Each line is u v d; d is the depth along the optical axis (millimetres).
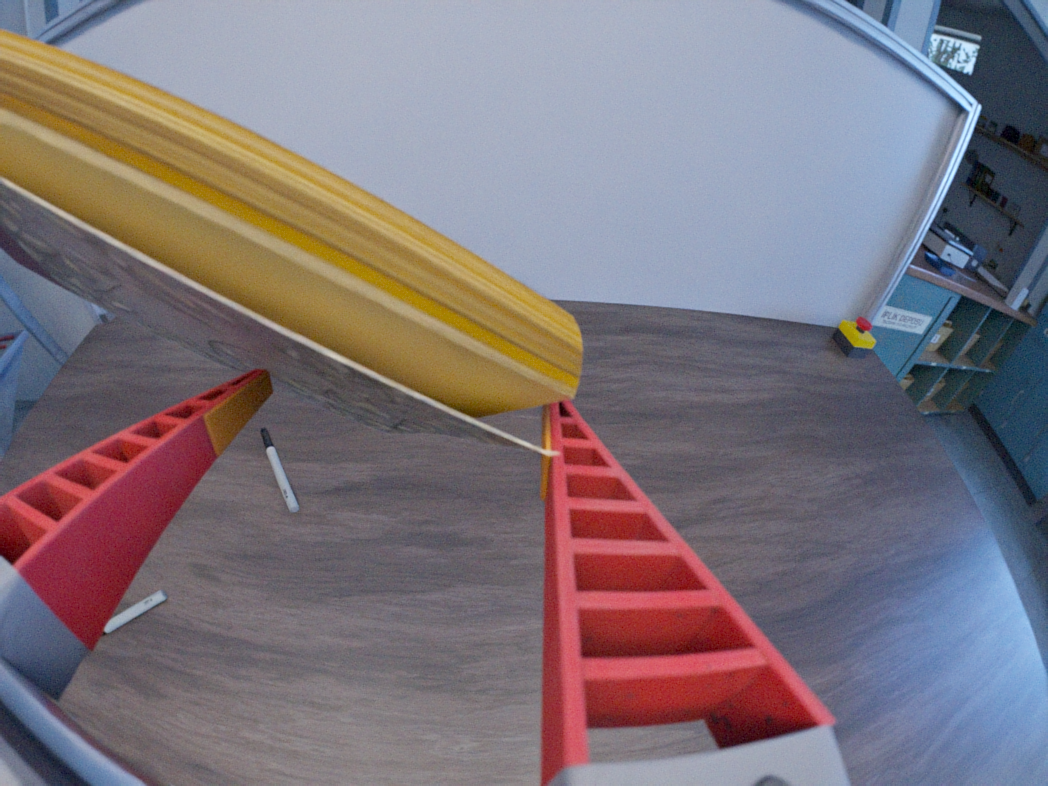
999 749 185
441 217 600
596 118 500
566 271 692
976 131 1579
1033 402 1386
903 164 510
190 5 270
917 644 325
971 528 446
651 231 641
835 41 372
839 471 518
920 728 249
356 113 460
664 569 54
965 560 404
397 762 253
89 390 469
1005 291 1365
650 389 596
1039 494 1291
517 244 647
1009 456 1584
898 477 517
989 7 862
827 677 315
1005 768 160
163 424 67
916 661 310
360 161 514
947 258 1197
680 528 442
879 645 333
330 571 367
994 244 1759
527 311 67
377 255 51
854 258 677
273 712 260
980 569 390
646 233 644
